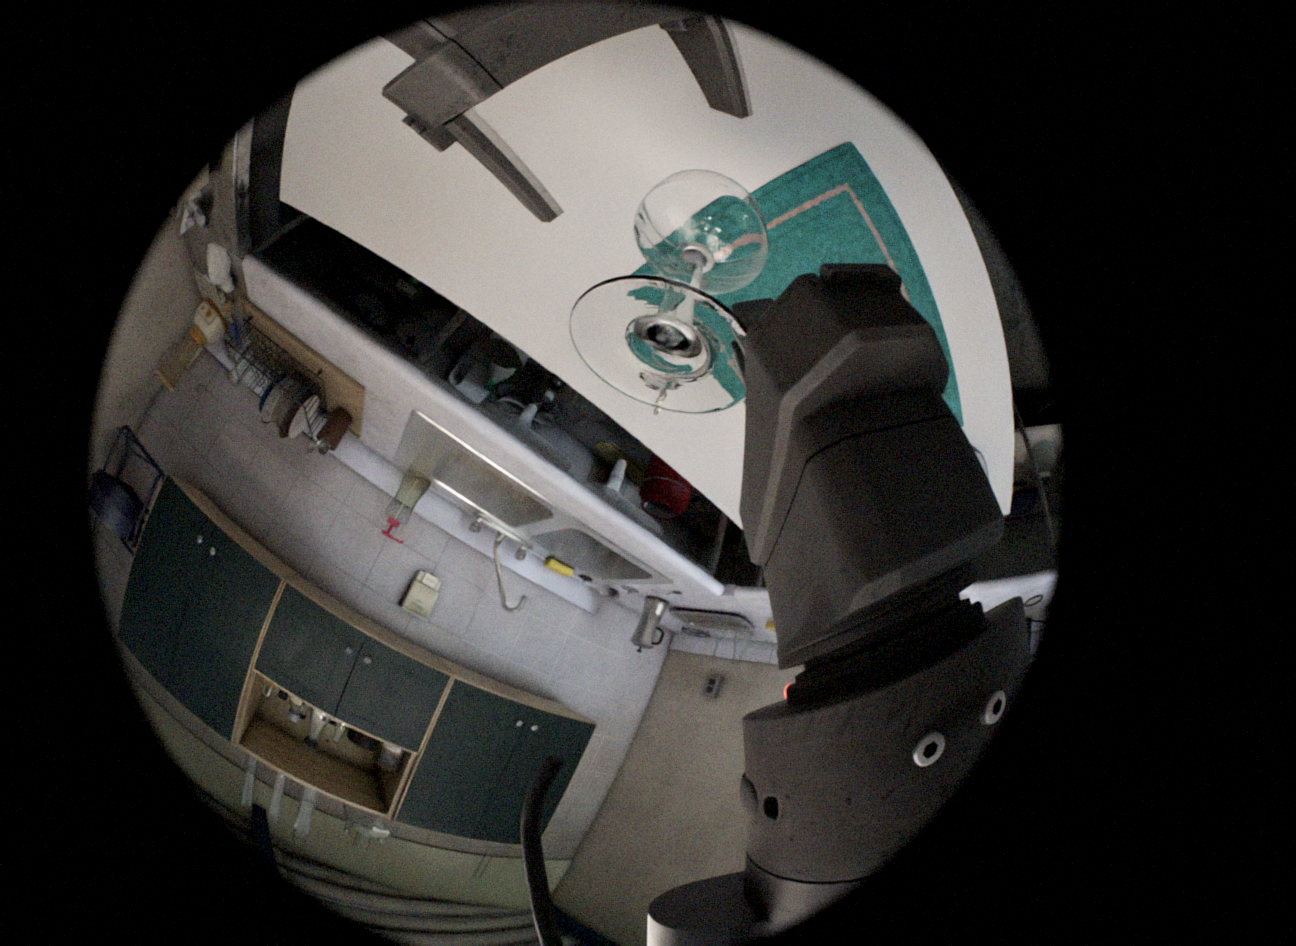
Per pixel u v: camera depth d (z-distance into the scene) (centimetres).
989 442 33.2
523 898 101.2
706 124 24.0
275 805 64.2
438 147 7.1
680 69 18.1
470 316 132.3
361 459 123.5
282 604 75.5
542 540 140.0
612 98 24.3
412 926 49.5
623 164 32.6
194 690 48.6
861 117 12.9
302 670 73.8
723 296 44.1
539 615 151.7
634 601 160.2
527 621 148.3
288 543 103.6
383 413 95.1
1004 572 70.7
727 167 28.1
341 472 120.0
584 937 74.0
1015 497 67.1
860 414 5.9
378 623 116.7
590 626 163.4
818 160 21.3
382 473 127.3
